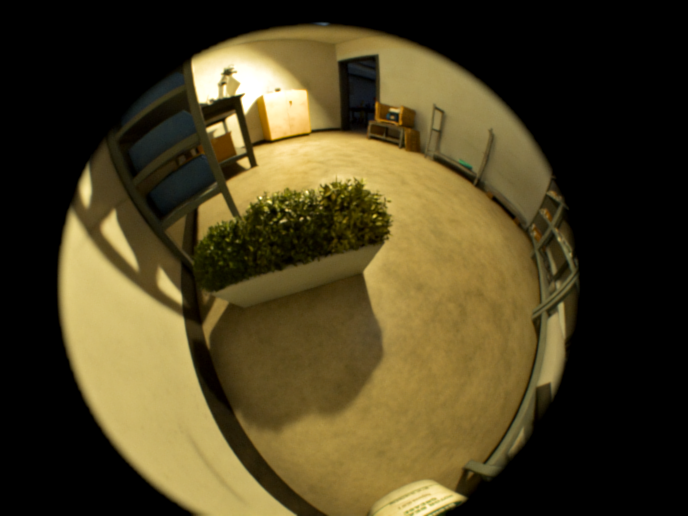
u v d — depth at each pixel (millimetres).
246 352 427
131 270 204
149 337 204
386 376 369
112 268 133
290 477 214
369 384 364
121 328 127
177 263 478
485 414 206
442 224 678
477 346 356
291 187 919
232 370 397
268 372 396
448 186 991
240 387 371
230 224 317
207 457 125
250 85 1063
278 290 463
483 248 585
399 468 199
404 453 230
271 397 359
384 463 223
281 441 287
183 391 217
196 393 253
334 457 256
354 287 517
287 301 507
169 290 365
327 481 204
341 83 1530
